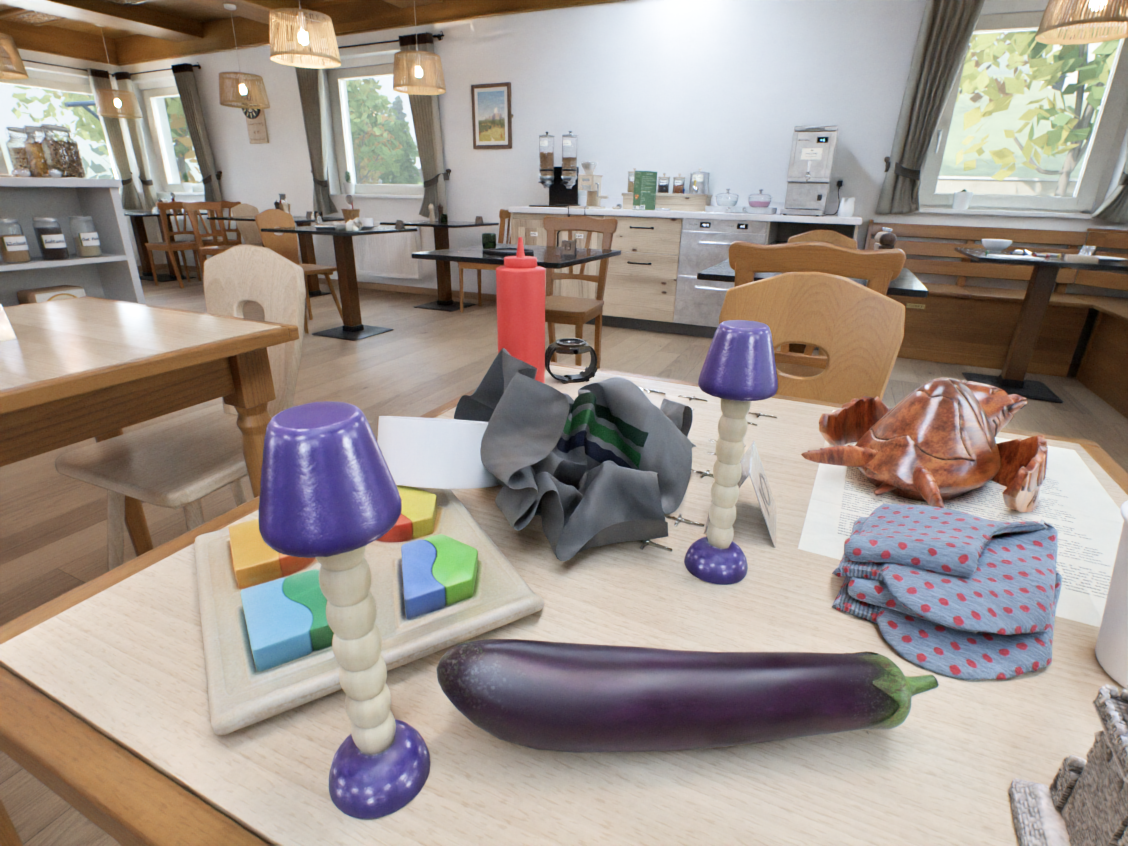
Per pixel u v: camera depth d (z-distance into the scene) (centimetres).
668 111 446.5
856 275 145.3
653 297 438.7
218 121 643.0
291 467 17.2
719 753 25.8
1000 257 291.2
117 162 687.7
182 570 37.4
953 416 47.1
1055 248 375.3
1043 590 32.2
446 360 364.2
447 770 24.8
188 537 41.0
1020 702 28.6
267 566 33.8
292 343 132.6
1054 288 381.5
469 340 415.2
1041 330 355.3
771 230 403.2
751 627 33.6
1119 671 29.3
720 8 409.1
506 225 537.3
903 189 393.0
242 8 508.3
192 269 744.8
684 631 33.2
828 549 41.2
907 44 372.2
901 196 394.0
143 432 132.9
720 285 415.0
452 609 33.2
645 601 35.6
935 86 364.1
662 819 23.0
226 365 102.4
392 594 34.1
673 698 24.1
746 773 24.9
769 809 23.4
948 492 46.1
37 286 295.2
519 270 61.8
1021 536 35.9
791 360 162.9
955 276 404.2
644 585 37.0
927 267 402.6
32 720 26.5
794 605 35.4
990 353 370.9
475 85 501.9
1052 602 32.0
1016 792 23.5
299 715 27.2
